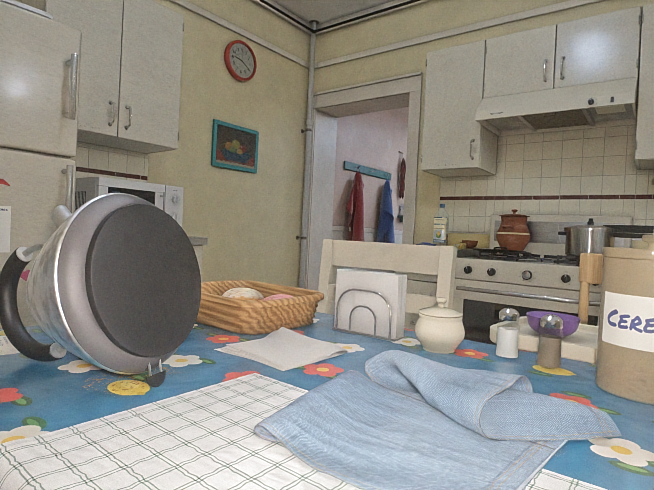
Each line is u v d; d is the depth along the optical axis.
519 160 2.761
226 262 3.213
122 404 0.487
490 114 2.435
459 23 3.011
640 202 2.372
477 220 2.921
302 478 0.357
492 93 2.548
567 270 2.005
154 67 2.336
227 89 3.131
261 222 3.466
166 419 0.453
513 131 2.778
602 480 0.374
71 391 0.515
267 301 0.833
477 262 2.260
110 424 0.434
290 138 3.673
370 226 4.728
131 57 2.234
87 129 2.086
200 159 2.986
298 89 3.716
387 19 3.361
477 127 2.601
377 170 4.743
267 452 0.396
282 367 0.636
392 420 0.467
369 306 0.885
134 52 2.245
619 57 2.163
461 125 2.661
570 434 0.445
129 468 0.357
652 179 2.336
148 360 0.531
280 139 3.581
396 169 5.102
